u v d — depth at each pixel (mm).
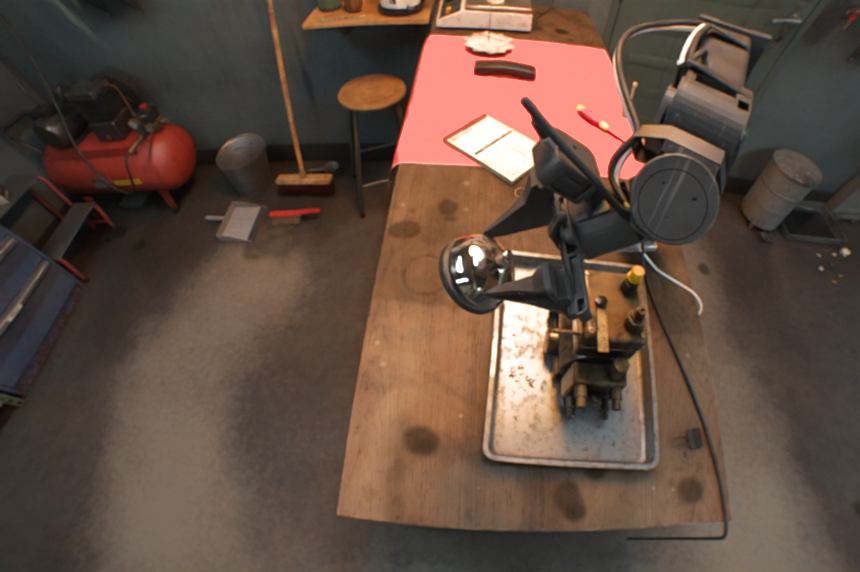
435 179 893
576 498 561
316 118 2073
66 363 1677
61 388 1608
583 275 344
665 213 255
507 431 616
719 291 1845
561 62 1176
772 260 1945
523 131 979
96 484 1391
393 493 572
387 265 777
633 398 636
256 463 1475
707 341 1709
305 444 1520
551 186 297
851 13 1308
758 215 1958
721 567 1223
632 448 594
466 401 643
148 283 1918
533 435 612
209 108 1998
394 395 650
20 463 1427
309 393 1627
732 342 1701
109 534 1295
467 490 573
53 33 1605
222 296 1868
